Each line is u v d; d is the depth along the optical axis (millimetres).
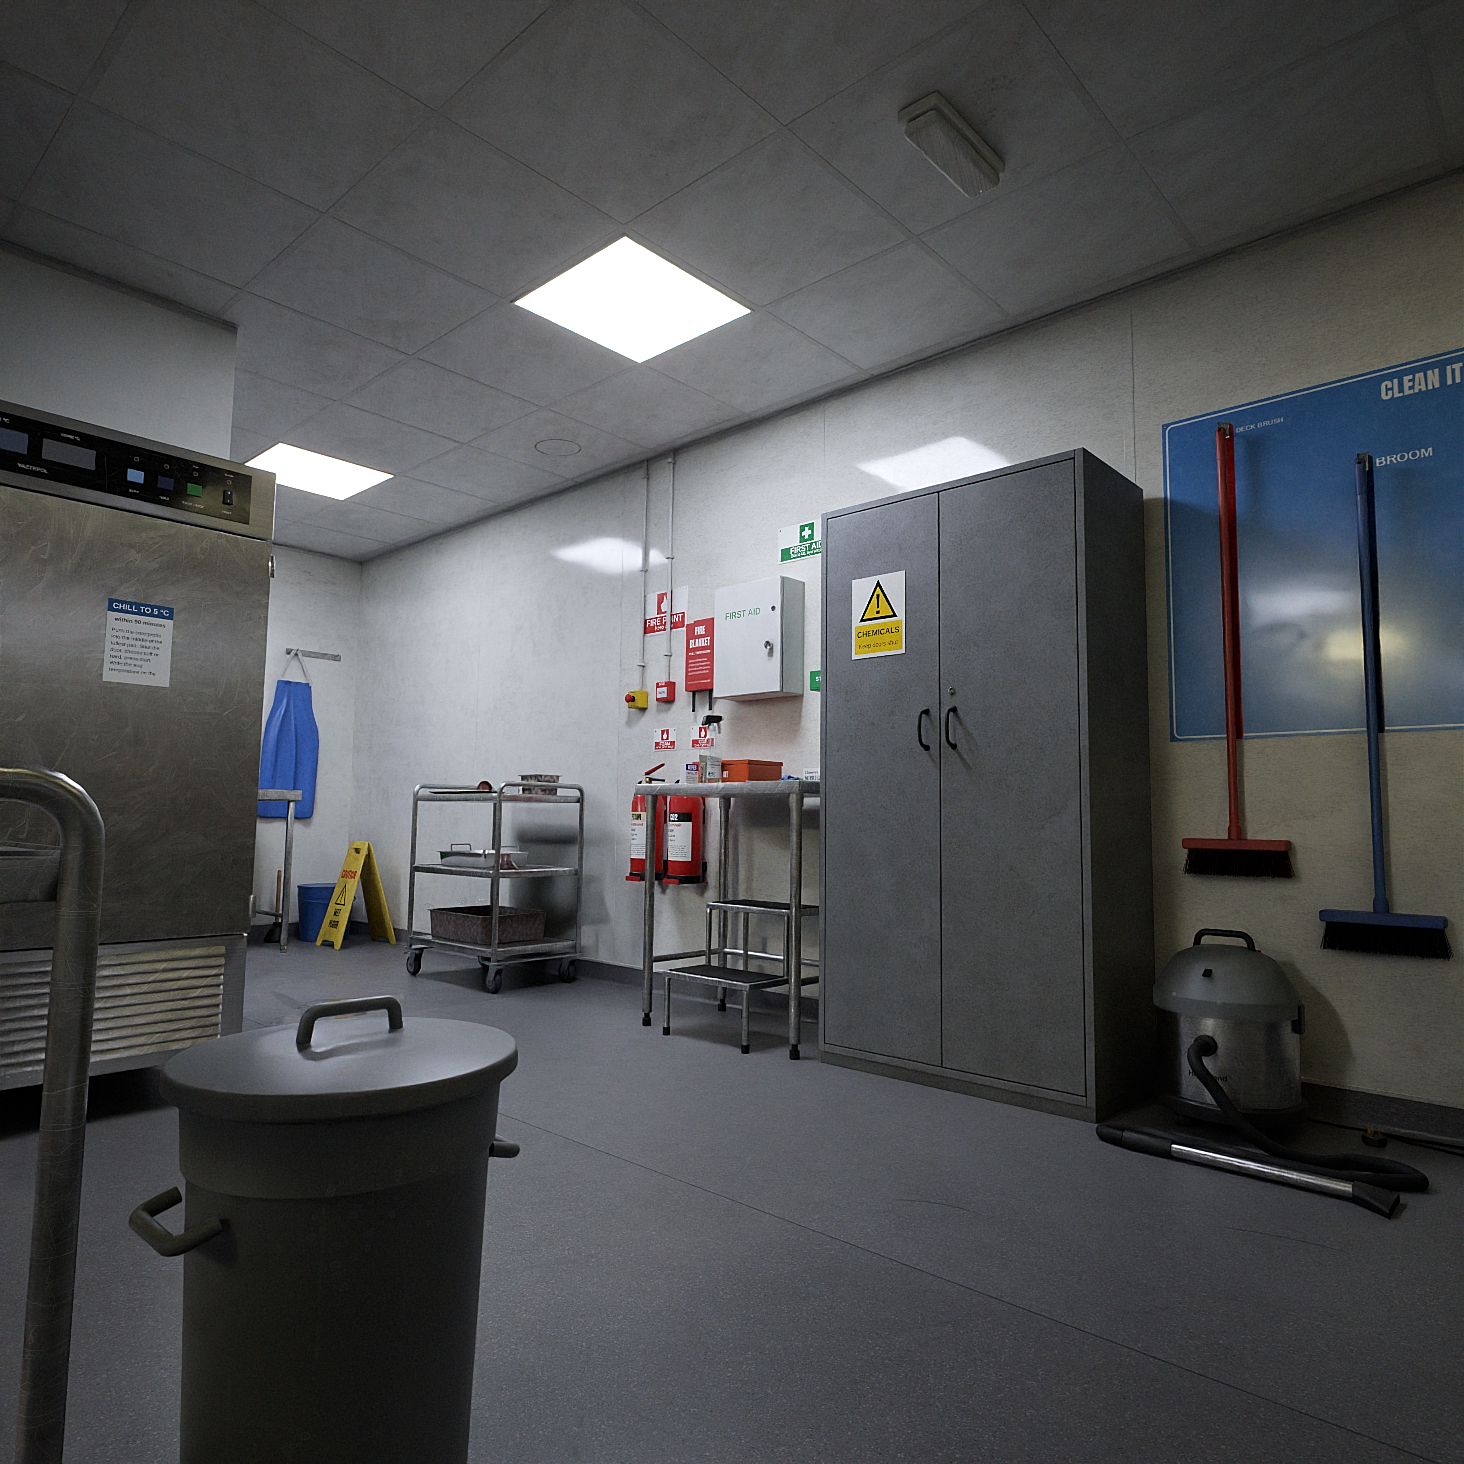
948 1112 2586
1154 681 2947
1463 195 2509
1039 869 2648
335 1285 944
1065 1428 1240
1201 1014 2406
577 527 4956
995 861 2738
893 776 2988
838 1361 1387
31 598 2320
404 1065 1009
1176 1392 1322
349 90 2289
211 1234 933
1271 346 2794
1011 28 2085
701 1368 1364
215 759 2605
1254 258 2843
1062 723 2634
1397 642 2532
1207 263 2931
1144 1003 2779
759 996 3904
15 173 2604
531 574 5200
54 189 2670
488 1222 1846
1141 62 2174
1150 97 2278
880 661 3053
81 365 3054
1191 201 2655
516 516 5337
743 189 2630
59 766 2344
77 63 2218
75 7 2064
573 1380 1331
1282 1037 2371
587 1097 2681
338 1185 943
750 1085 2824
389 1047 1056
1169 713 2908
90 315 3079
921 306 3214
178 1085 959
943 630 2907
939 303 3193
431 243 2897
